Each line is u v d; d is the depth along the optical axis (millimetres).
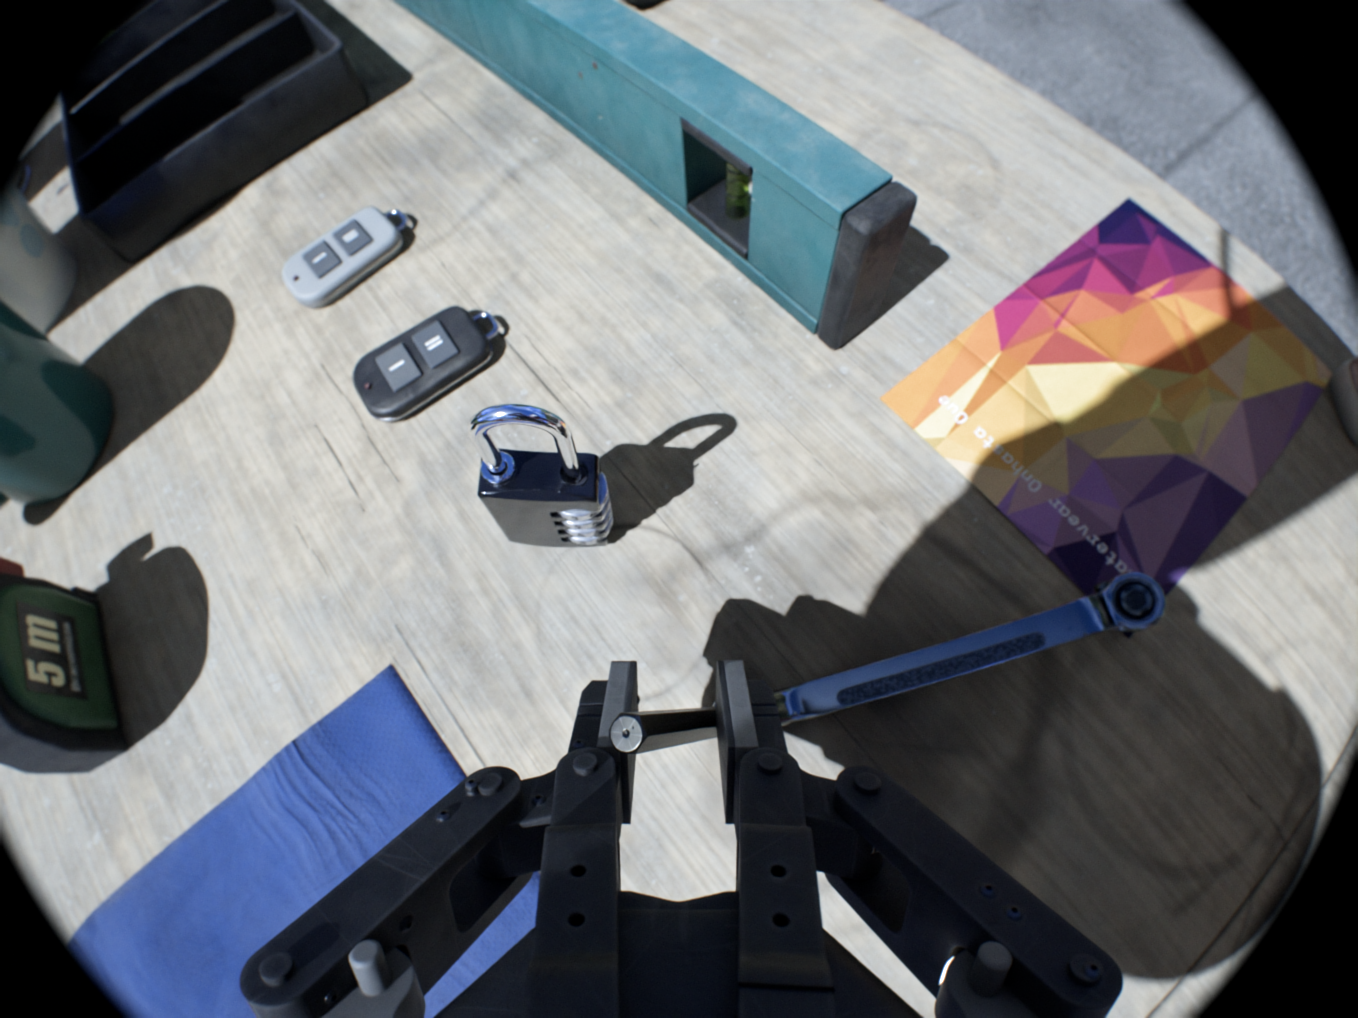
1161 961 174
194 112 347
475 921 114
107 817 218
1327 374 237
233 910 203
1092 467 233
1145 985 172
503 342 276
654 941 92
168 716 230
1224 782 191
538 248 294
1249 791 188
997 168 290
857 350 260
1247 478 225
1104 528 224
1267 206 1334
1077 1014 76
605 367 267
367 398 260
